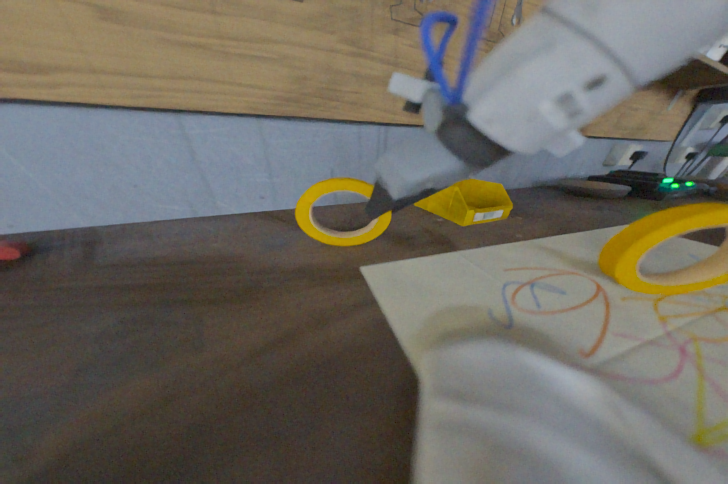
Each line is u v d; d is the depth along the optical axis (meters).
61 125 0.262
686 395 0.118
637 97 0.659
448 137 0.146
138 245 0.265
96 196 0.308
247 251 0.257
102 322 0.155
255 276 0.211
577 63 0.092
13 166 0.264
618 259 0.181
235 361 0.130
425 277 0.215
